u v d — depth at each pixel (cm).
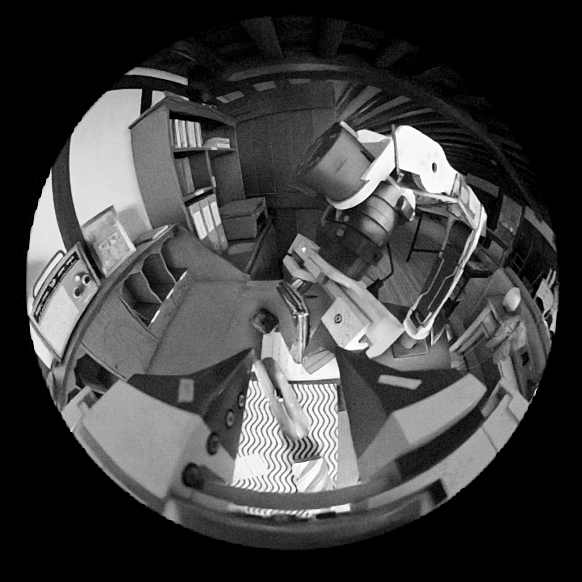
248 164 112.7
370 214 12.7
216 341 46.9
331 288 15.1
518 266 108.4
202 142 60.9
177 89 30.2
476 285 74.3
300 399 33.4
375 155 9.8
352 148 8.4
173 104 24.0
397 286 167.3
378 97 74.0
